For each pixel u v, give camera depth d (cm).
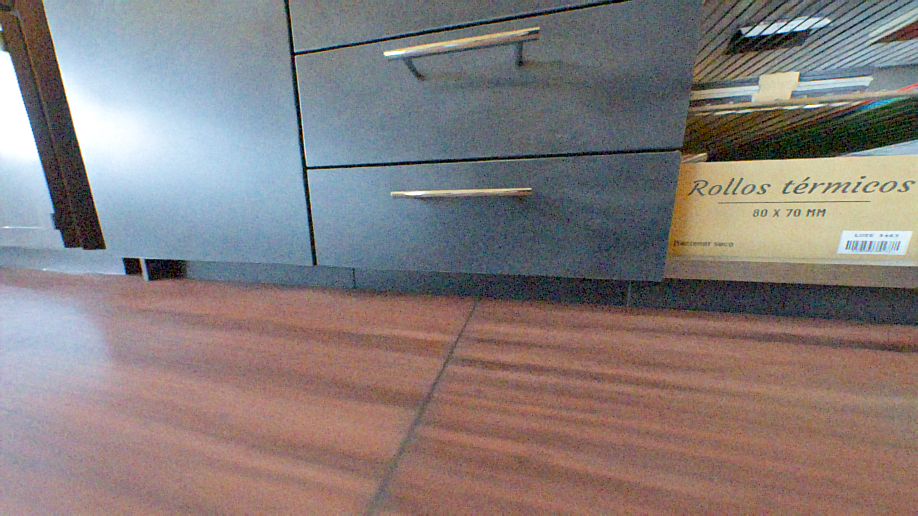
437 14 28.3
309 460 13.2
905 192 29.4
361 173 33.6
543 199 29.4
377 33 30.0
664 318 33.1
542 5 26.1
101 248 56.3
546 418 16.0
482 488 11.8
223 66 35.2
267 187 37.2
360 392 18.5
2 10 45.0
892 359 23.2
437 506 11.0
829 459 13.3
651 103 25.6
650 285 36.8
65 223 52.1
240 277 53.2
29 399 17.6
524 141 28.7
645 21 24.5
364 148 32.9
